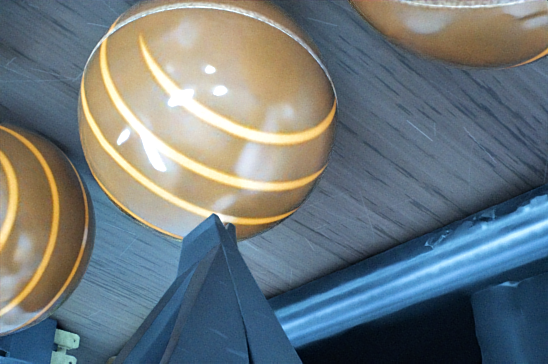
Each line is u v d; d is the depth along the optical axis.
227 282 0.130
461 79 0.204
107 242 0.268
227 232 0.143
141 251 0.272
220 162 0.147
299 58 0.155
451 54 0.124
